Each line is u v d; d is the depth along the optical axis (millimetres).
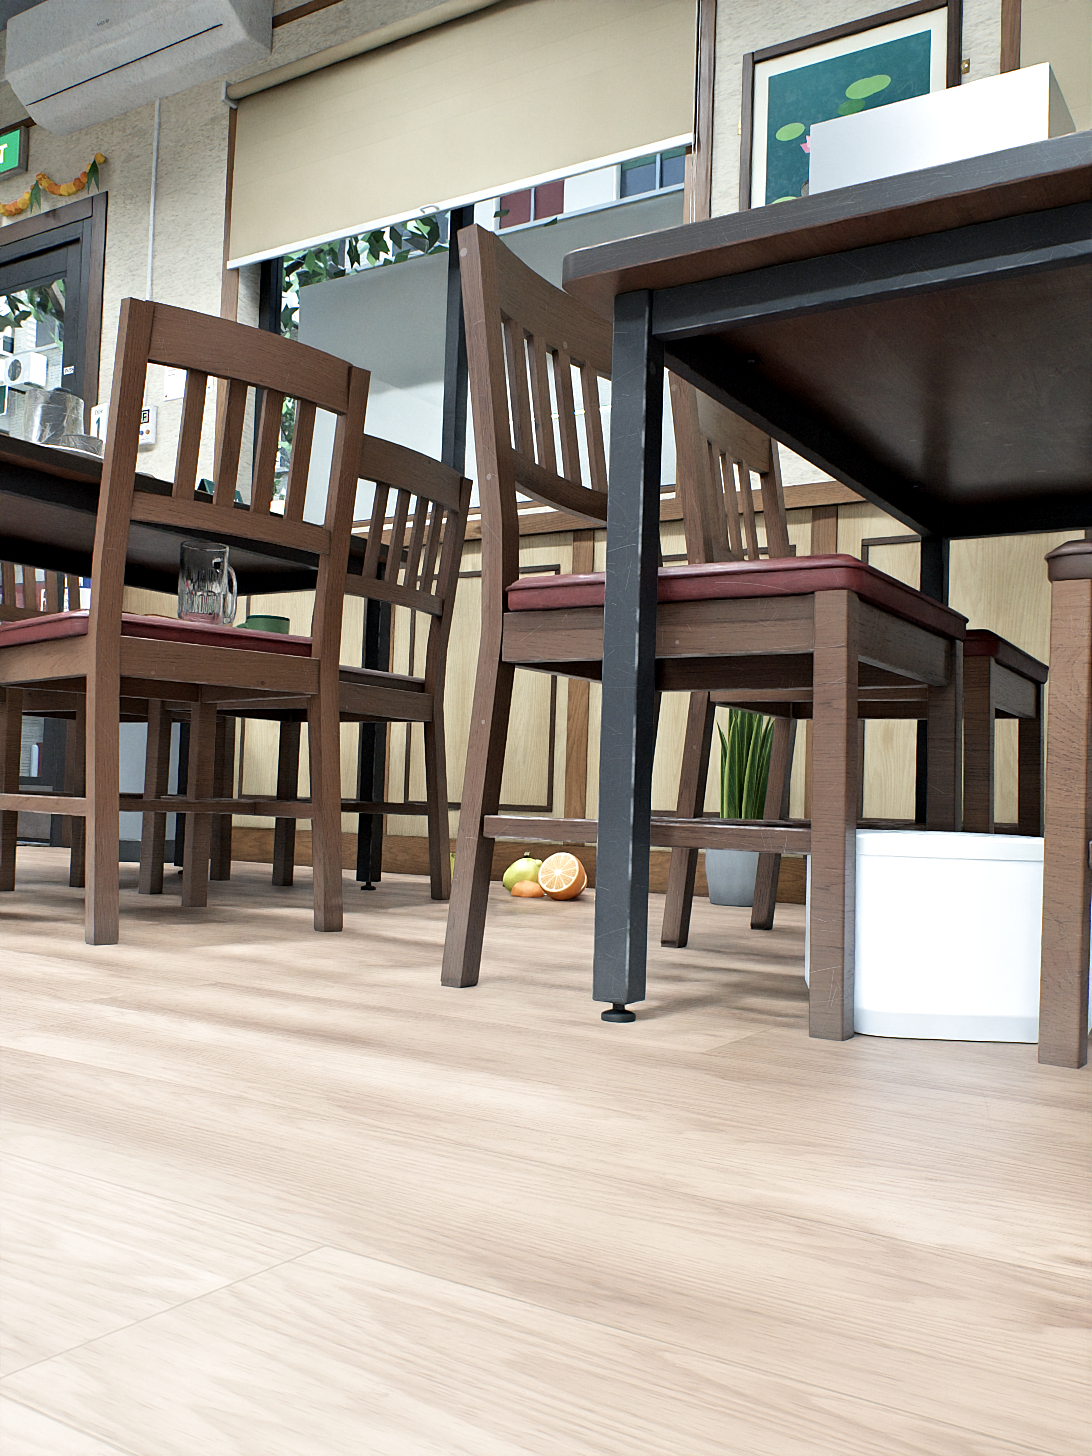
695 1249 616
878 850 1200
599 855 1250
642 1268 588
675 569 1296
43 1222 623
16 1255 579
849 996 1191
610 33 3185
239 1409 442
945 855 1192
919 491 2025
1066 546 1115
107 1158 733
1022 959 1188
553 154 3254
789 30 2940
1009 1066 1086
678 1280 575
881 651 1299
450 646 3362
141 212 4133
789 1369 488
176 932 1869
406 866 3388
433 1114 858
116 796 1730
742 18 3007
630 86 3142
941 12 2736
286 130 3779
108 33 3927
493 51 3381
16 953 1585
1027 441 1733
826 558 1210
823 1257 611
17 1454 408
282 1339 500
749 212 1145
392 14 3598
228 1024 1159
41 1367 469
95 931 1690
